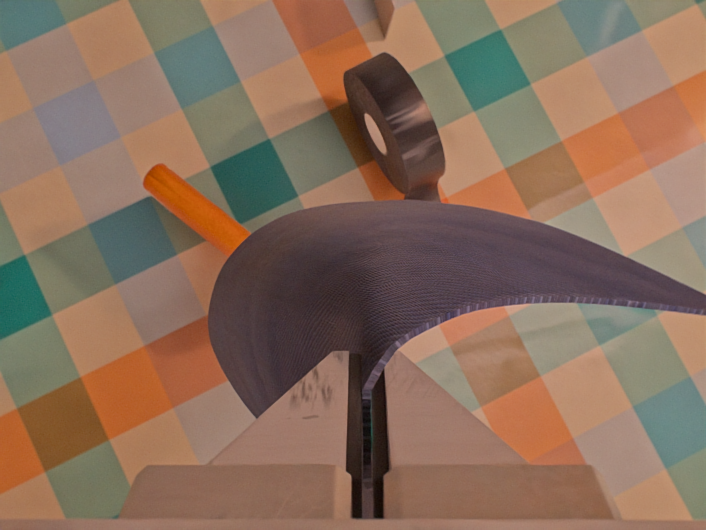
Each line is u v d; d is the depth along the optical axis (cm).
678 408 45.6
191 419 44.8
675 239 47.0
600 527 5.4
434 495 7.0
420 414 9.2
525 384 45.6
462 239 15.6
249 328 21.2
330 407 9.4
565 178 47.3
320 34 48.0
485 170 47.2
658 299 13.9
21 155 46.5
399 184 43.7
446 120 47.5
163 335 45.3
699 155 47.7
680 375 45.9
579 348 45.9
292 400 9.7
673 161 47.6
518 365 45.7
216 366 45.2
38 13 47.7
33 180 46.3
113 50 47.5
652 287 15.0
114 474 44.2
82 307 45.4
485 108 47.7
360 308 12.3
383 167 45.6
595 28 48.6
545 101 47.9
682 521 5.4
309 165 46.9
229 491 7.1
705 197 47.4
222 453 8.4
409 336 10.5
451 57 48.1
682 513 44.9
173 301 45.6
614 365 45.9
